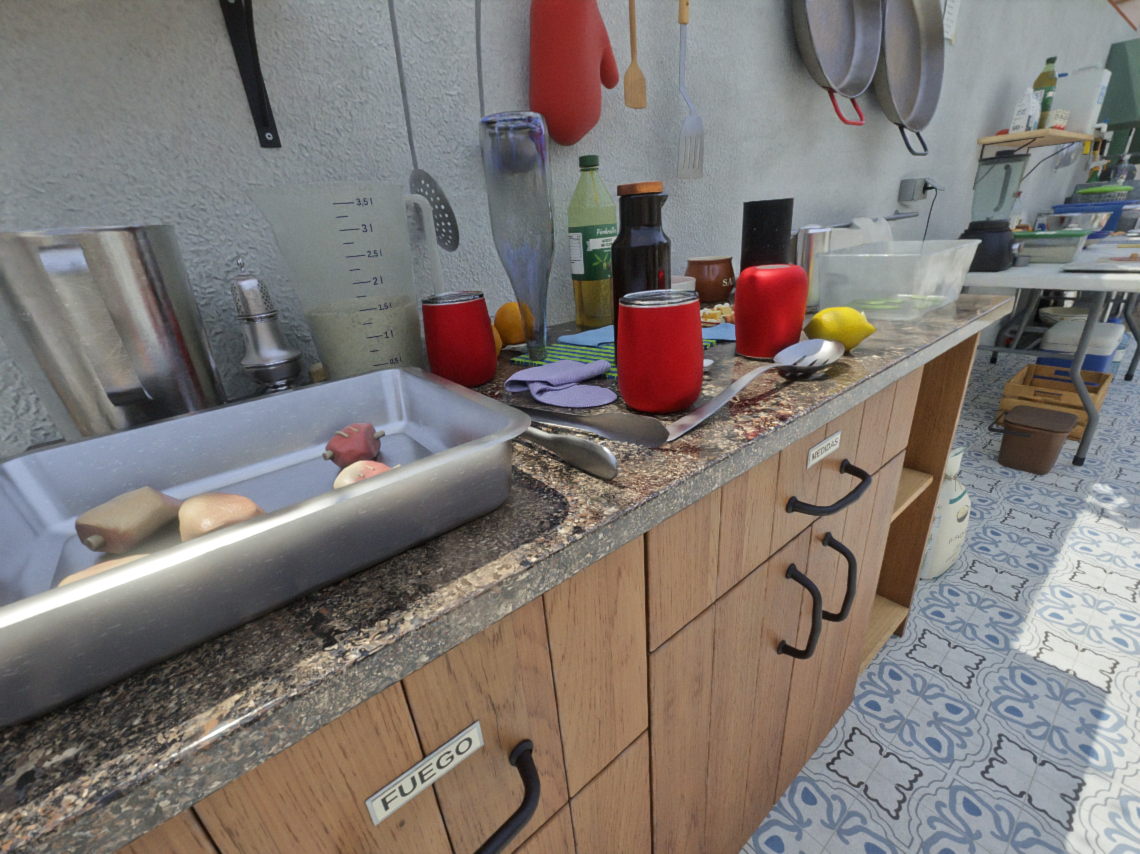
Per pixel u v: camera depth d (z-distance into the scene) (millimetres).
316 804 268
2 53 488
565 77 789
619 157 991
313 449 473
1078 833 846
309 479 426
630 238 588
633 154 1012
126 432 388
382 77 697
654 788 529
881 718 1060
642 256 586
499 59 792
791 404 503
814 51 1139
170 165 585
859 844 857
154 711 223
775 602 605
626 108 971
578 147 926
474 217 835
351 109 684
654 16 955
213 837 237
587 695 403
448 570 300
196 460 419
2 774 201
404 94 671
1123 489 1760
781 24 1188
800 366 559
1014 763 957
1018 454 1914
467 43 756
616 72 859
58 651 215
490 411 370
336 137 681
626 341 484
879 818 890
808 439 540
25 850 177
